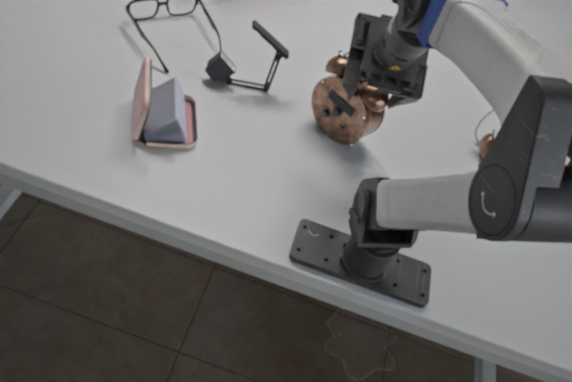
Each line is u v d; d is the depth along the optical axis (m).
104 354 1.462
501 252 0.827
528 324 0.755
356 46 0.732
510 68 0.427
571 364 0.731
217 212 0.745
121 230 1.711
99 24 0.929
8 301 1.488
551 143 0.372
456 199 0.488
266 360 1.562
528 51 0.428
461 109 1.031
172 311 1.585
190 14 1.009
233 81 0.922
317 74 0.990
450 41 0.511
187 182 0.765
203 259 1.718
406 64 0.682
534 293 0.793
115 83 0.851
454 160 0.934
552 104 0.364
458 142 0.967
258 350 1.575
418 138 0.947
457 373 1.685
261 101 0.908
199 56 0.941
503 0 0.526
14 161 0.717
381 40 0.672
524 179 0.375
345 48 1.063
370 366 1.629
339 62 0.813
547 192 0.386
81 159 0.745
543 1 1.411
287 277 0.734
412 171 0.891
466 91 1.072
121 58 0.890
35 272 1.557
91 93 0.826
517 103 0.387
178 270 1.672
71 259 1.609
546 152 0.373
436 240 0.810
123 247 1.675
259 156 0.829
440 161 0.923
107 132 0.786
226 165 0.802
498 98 0.438
